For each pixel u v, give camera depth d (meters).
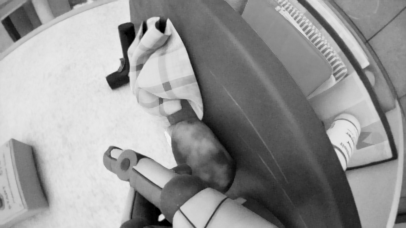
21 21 1.660
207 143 0.149
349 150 0.237
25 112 0.269
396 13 0.225
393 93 0.383
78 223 0.240
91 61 0.379
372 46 0.403
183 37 0.146
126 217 0.056
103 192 0.286
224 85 0.126
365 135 0.281
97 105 0.346
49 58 0.339
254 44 0.098
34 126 0.271
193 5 0.109
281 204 0.125
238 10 0.389
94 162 0.302
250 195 0.172
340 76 0.262
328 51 0.262
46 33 0.360
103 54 0.397
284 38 0.286
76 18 0.416
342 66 0.258
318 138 0.086
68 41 0.377
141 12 0.223
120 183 0.305
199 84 0.162
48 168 0.256
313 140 0.084
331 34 0.270
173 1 0.130
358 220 0.074
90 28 0.416
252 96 0.104
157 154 0.350
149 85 0.160
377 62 0.412
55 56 0.348
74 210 0.248
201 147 0.147
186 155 0.149
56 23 0.383
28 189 0.180
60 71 0.340
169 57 0.152
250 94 0.105
